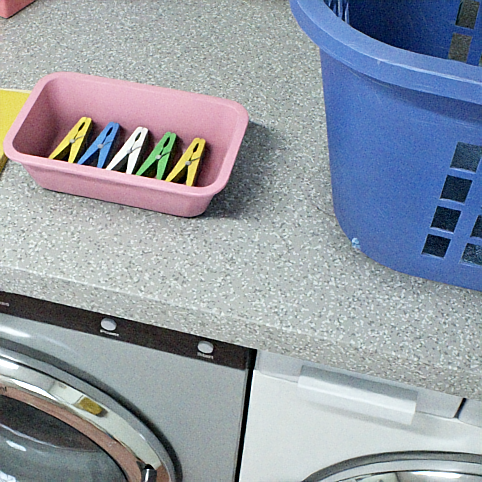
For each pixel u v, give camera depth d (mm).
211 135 903
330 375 937
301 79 987
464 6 1065
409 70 585
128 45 1030
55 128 932
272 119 950
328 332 793
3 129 947
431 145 664
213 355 982
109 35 1043
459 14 1018
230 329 822
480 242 746
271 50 1017
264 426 1073
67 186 877
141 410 1147
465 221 729
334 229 860
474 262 813
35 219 880
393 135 671
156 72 1000
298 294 818
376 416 932
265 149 924
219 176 821
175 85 986
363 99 660
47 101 912
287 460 1120
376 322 797
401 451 1043
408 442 1008
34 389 1084
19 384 1084
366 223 794
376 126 675
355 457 1083
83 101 922
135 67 1006
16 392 1092
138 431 1129
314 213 872
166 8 1070
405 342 784
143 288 828
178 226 868
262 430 1082
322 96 969
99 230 869
